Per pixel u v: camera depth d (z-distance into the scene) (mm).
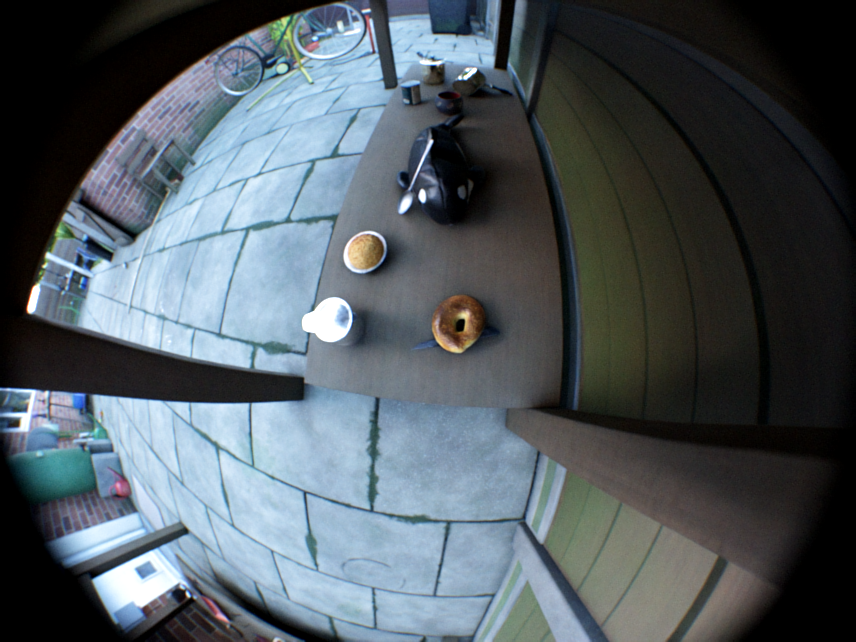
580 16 154
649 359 263
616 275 374
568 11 174
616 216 356
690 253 174
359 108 993
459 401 465
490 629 279
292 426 630
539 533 415
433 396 469
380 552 514
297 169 878
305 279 739
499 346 487
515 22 556
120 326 774
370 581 466
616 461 160
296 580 433
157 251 887
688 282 184
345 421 635
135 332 743
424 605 421
